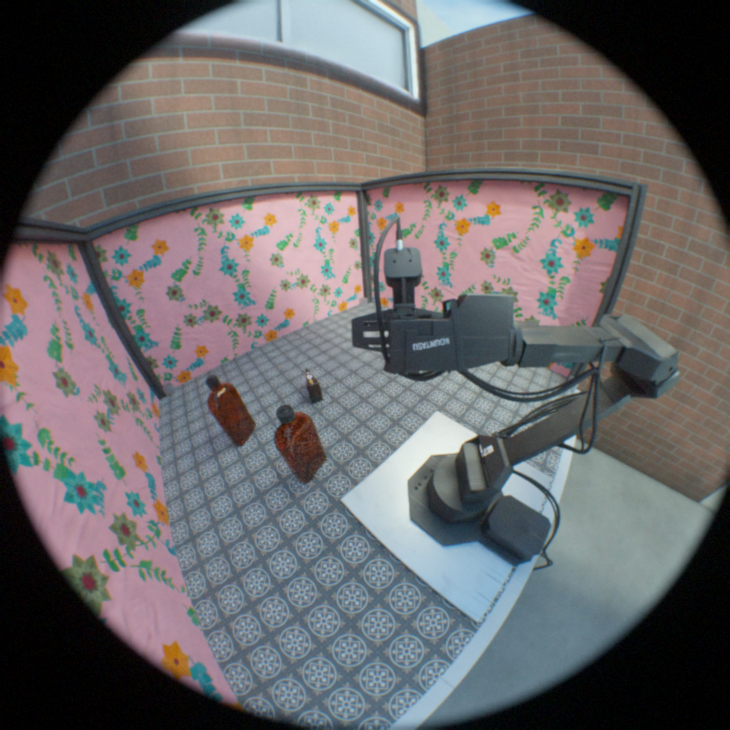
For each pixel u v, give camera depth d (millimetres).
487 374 729
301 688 126
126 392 443
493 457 298
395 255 265
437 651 174
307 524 374
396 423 589
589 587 537
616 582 488
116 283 468
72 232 261
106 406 322
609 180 315
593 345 157
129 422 396
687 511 541
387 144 1045
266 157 695
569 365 654
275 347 958
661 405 767
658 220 517
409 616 228
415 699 113
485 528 310
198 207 572
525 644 431
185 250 606
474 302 171
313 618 226
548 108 616
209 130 495
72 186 262
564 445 242
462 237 771
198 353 780
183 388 738
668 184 398
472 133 983
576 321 584
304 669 153
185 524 336
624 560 557
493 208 631
